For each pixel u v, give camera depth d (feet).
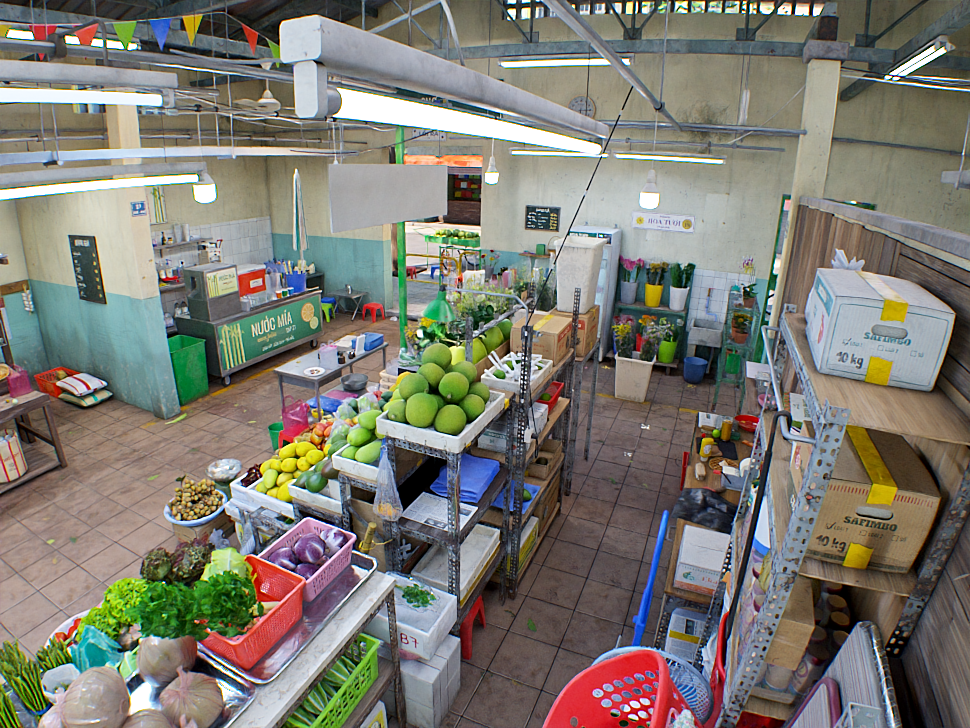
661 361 21.960
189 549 7.771
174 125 23.375
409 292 33.197
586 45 14.210
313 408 16.286
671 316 22.999
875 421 2.871
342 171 7.620
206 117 24.910
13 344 18.421
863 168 18.184
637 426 17.444
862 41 13.408
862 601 4.028
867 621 2.909
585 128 4.136
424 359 7.754
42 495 12.391
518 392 9.092
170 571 7.908
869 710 1.605
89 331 17.591
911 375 3.314
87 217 15.667
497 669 8.671
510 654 8.977
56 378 18.818
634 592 10.428
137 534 11.385
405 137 25.344
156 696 4.656
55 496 12.404
